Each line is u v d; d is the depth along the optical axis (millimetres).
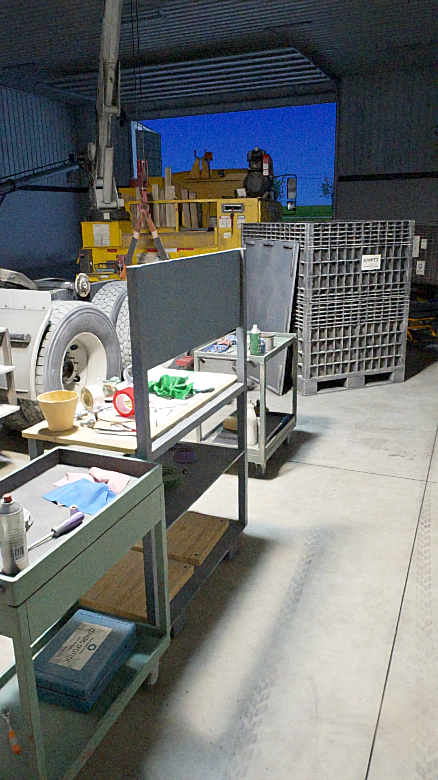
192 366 6741
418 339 7427
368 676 2196
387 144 17871
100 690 1922
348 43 14487
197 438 3886
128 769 1848
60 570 1514
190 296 2297
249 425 3838
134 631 2126
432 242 8112
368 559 2933
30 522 1712
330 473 3906
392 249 5519
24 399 4173
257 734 1962
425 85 17077
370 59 16181
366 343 5712
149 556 2167
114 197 8333
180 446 2932
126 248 8099
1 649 2375
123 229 8243
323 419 4925
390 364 5881
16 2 11243
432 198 17767
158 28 13018
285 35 13720
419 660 2268
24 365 3975
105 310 5373
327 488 3695
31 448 2262
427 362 6686
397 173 17951
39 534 1665
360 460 4099
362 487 3698
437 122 17159
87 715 1857
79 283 5509
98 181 8253
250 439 3863
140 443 2050
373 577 2788
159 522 2018
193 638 2413
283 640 2390
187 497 2498
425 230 8230
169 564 2707
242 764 1856
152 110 20191
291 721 2009
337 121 18240
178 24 12817
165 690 2152
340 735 1951
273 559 2951
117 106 7512
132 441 2123
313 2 11661
